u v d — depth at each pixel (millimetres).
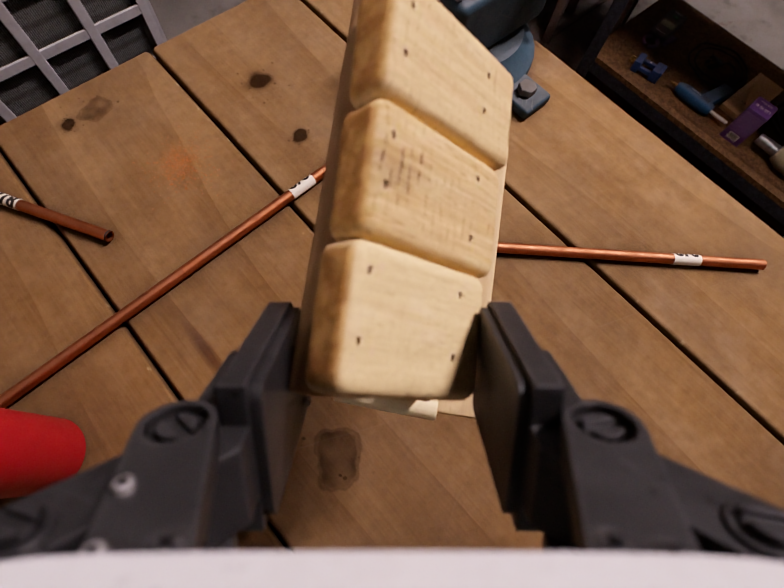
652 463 62
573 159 451
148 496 57
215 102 450
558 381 76
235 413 77
